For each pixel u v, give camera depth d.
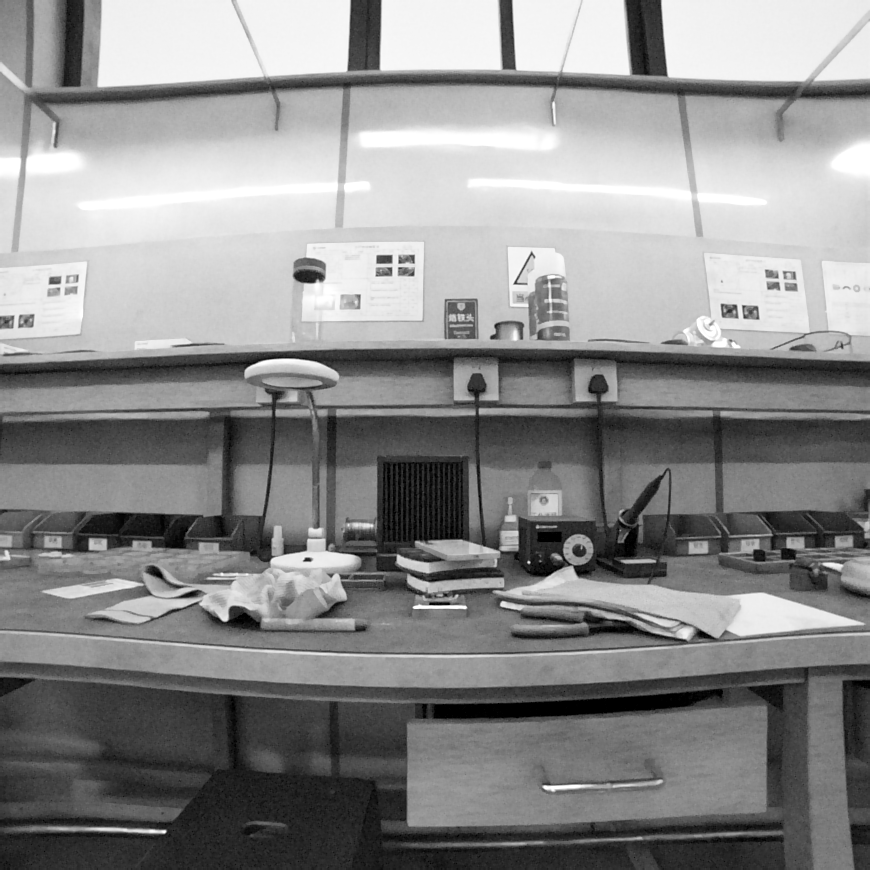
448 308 0.917
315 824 0.590
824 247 1.145
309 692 0.447
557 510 1.014
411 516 0.826
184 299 1.157
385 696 0.446
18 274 1.170
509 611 0.546
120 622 0.454
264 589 0.541
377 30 1.381
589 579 0.720
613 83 1.230
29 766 1.088
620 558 0.771
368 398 0.964
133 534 0.958
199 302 1.156
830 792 0.427
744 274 1.141
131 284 1.163
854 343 1.126
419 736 0.417
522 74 1.218
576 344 0.887
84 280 1.165
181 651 0.404
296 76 1.225
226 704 1.095
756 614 0.475
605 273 1.146
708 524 0.961
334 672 0.402
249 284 1.157
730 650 0.397
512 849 0.840
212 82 1.229
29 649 0.406
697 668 0.397
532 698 0.444
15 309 1.164
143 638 0.413
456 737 0.417
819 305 1.134
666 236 1.151
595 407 0.978
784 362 0.911
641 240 1.151
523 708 0.642
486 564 0.676
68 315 1.159
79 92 1.237
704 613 0.457
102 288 1.164
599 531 0.904
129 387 0.973
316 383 0.736
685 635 0.408
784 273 1.140
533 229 1.156
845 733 0.471
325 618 0.514
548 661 0.400
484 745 0.416
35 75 1.285
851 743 0.468
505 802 0.411
